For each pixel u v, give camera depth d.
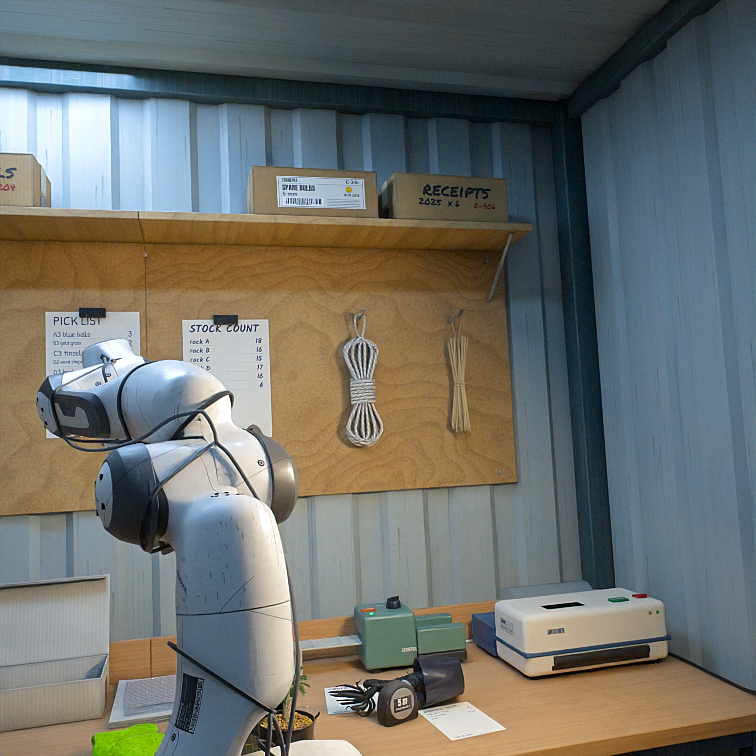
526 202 2.041
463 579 1.890
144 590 1.710
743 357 1.475
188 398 0.798
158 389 0.806
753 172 1.414
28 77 1.711
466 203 1.786
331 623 1.714
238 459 0.775
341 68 1.849
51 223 1.579
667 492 1.698
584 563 1.977
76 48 1.694
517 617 1.509
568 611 1.509
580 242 2.015
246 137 1.858
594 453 1.964
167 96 1.808
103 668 1.450
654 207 1.722
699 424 1.584
